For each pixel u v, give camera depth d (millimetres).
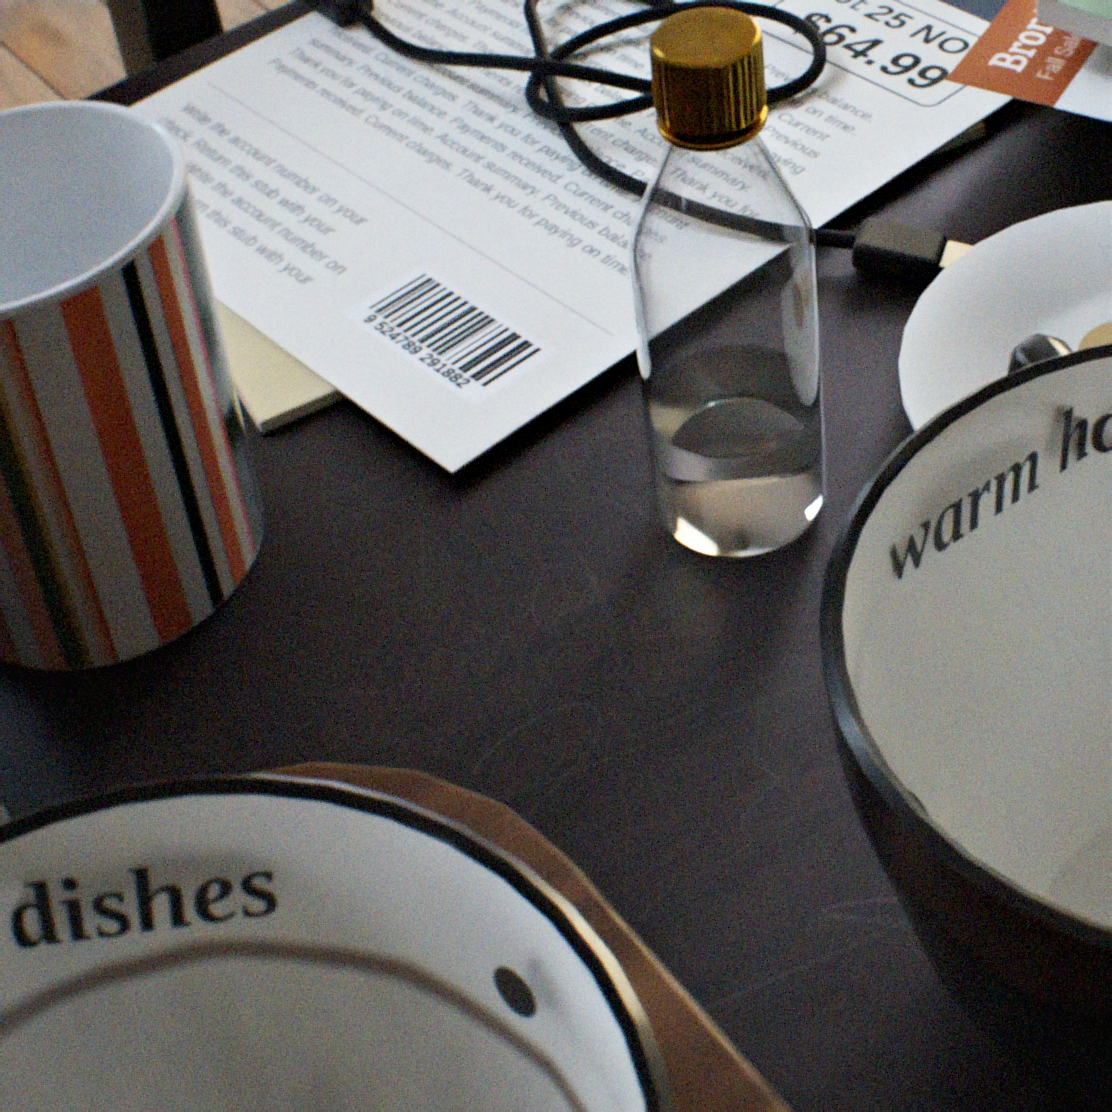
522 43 682
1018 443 407
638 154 629
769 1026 404
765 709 467
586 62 671
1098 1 608
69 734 467
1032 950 314
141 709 473
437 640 487
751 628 486
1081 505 419
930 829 320
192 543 482
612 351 558
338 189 622
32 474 448
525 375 551
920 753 398
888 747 382
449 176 624
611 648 483
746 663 478
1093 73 617
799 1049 400
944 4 690
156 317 451
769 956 417
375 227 606
